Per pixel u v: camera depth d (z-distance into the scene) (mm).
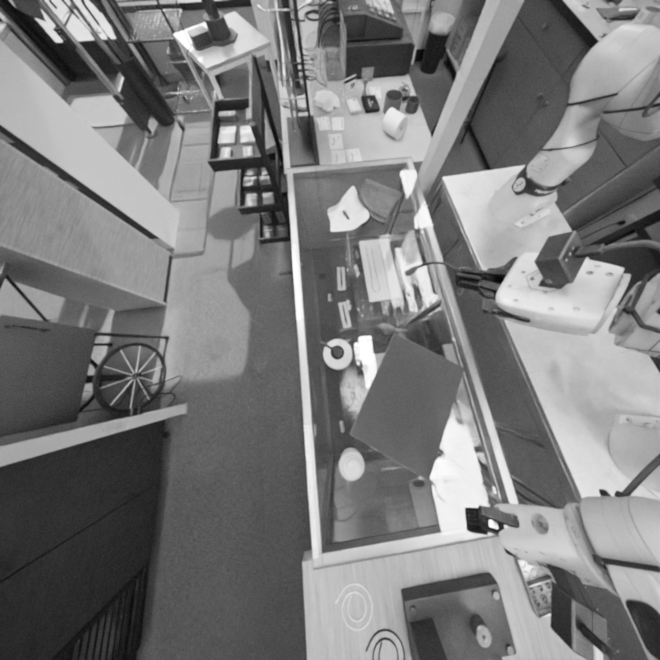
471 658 423
